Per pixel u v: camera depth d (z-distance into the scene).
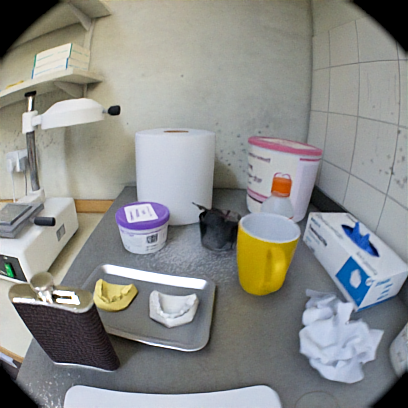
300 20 0.540
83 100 0.460
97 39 0.541
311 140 0.707
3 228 0.366
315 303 0.281
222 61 0.616
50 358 0.183
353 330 0.224
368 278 0.274
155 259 0.414
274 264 0.261
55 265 0.501
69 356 0.186
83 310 0.155
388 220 0.366
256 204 0.590
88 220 0.737
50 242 0.482
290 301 0.327
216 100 0.671
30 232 0.421
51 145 0.681
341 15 0.375
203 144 0.485
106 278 0.349
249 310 0.313
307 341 0.218
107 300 0.283
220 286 0.359
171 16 0.533
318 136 0.657
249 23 0.555
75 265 0.370
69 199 0.605
